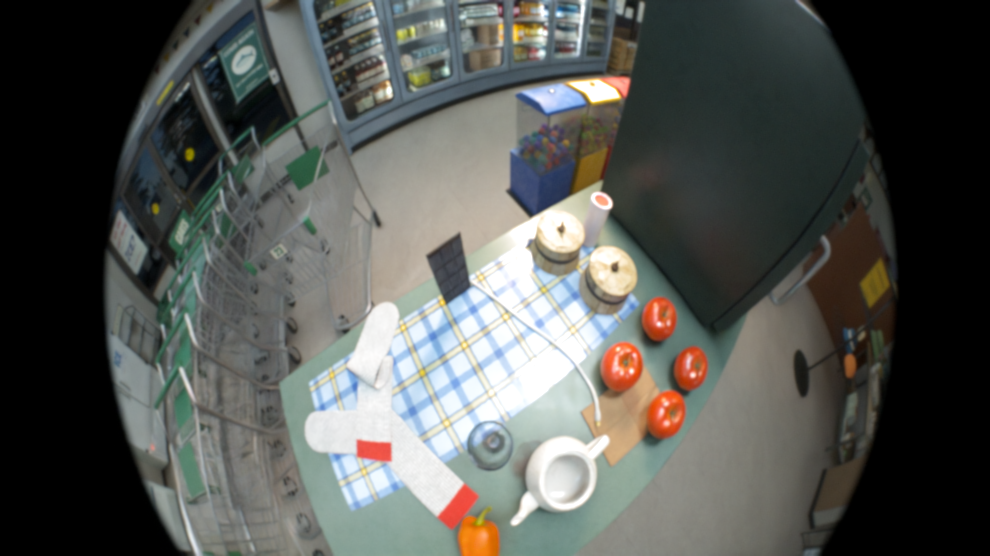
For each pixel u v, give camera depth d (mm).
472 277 599
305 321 1521
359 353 506
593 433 430
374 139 2582
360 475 388
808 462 632
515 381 488
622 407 449
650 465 388
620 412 445
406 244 1808
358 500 361
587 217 578
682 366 427
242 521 457
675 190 450
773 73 128
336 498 356
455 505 372
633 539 875
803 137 130
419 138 2521
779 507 591
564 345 519
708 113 292
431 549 327
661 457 392
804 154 141
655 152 451
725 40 175
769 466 831
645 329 494
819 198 138
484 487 393
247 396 728
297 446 397
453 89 2671
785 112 144
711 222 395
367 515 349
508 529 352
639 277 592
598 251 536
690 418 421
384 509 360
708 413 1160
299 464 377
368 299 1400
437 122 2681
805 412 899
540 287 584
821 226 148
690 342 504
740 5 102
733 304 410
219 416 450
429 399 471
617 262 494
